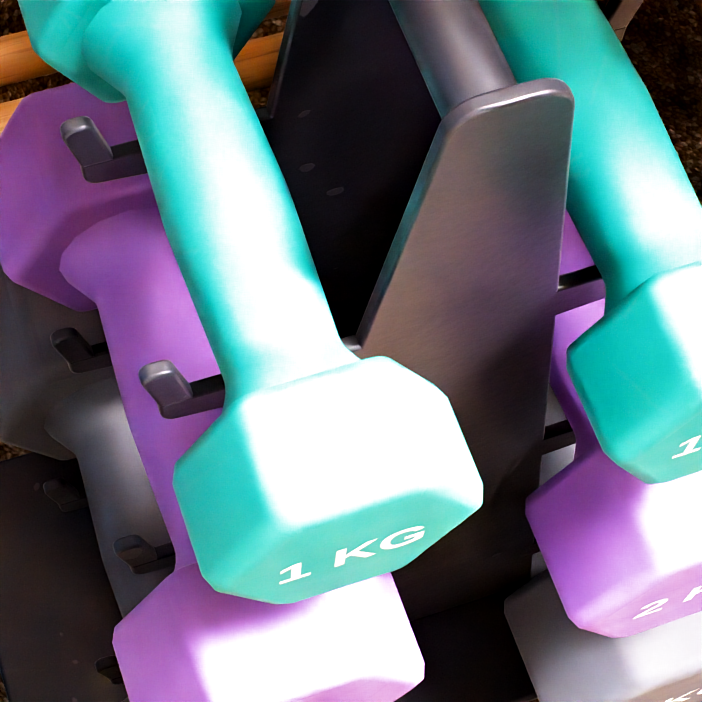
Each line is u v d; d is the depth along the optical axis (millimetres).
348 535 306
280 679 368
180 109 345
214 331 331
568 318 436
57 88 438
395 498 298
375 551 322
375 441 299
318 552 310
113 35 356
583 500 407
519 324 370
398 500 299
